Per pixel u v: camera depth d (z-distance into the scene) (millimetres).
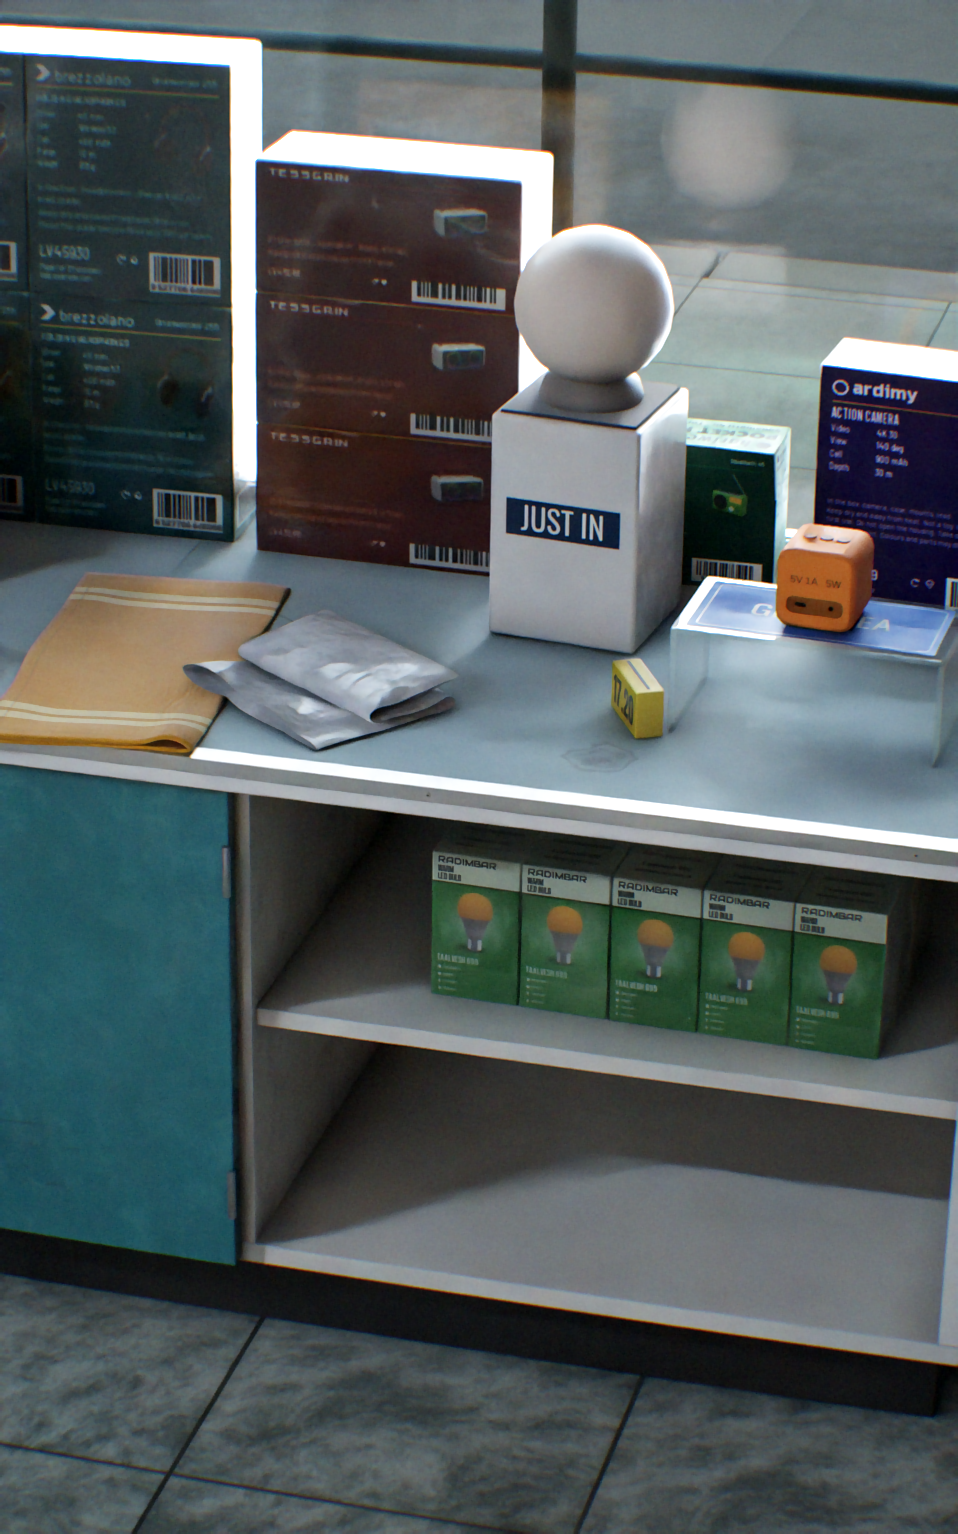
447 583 3398
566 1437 3166
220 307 3397
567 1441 3160
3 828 3133
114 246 3397
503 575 3263
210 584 3369
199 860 3096
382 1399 3214
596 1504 3077
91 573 3391
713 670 3226
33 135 3374
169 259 3390
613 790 3002
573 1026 3150
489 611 3282
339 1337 3301
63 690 3155
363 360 3367
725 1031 3132
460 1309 3272
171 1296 3344
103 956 3155
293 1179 3346
